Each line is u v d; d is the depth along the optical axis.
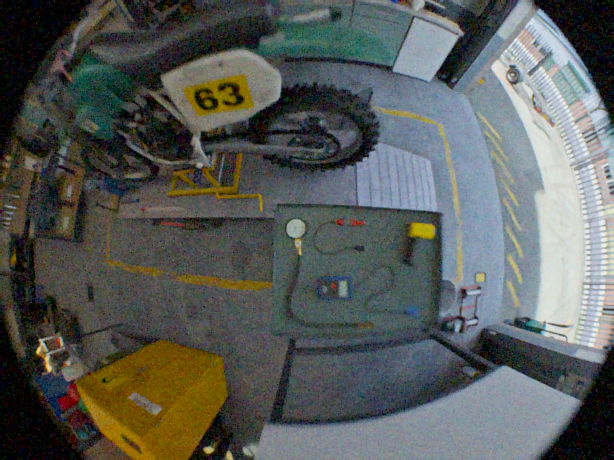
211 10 0.190
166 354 1.047
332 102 0.568
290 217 0.588
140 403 0.459
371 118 0.673
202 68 0.327
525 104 1.773
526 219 1.441
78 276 1.320
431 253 0.576
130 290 1.333
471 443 0.181
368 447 0.317
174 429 0.481
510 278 1.360
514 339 0.875
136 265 1.364
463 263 1.383
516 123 1.644
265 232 1.407
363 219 0.588
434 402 0.449
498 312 1.318
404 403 1.226
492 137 1.563
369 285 0.565
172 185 1.214
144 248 1.384
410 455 0.241
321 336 0.536
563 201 1.510
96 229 1.401
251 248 1.393
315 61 1.632
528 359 0.640
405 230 0.585
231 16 0.209
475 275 1.367
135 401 0.451
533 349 0.606
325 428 0.432
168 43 0.224
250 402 1.233
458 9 0.642
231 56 0.314
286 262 0.572
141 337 1.277
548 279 1.342
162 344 1.172
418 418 0.391
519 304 1.318
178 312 1.324
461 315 1.327
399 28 0.989
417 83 1.619
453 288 1.144
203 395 0.878
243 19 0.224
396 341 1.105
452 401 0.409
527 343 0.710
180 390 0.714
